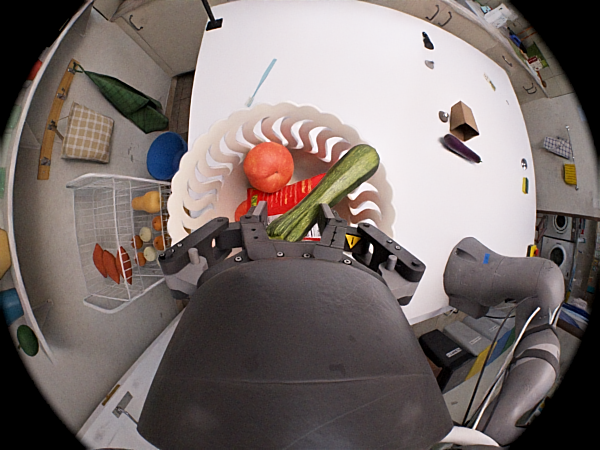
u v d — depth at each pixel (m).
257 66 0.446
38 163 0.191
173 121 1.124
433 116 0.479
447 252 0.529
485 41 0.376
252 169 0.280
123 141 0.695
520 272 0.247
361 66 0.455
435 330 1.379
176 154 1.149
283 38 0.435
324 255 0.079
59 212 0.334
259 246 0.082
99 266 0.485
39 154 0.186
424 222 0.514
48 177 0.253
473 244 0.478
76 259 0.417
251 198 0.353
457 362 0.877
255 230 0.102
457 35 0.475
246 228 0.103
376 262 0.110
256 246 0.082
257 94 0.457
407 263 0.087
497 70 0.447
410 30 0.432
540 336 0.100
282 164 0.287
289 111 0.238
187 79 1.086
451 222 0.519
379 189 0.259
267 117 0.246
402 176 0.497
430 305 0.548
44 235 0.251
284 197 0.321
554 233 1.123
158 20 0.414
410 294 0.087
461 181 0.506
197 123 0.459
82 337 0.339
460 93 0.470
